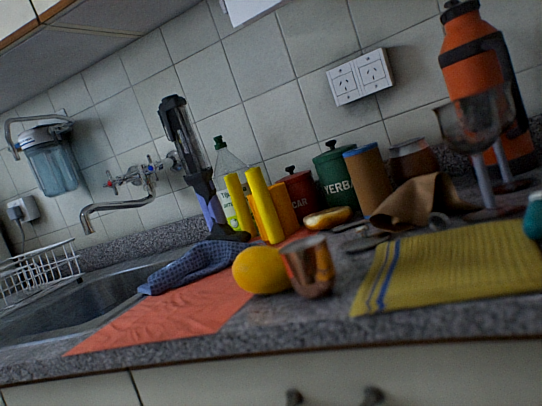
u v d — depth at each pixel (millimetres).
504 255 463
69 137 1404
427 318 424
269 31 1044
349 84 957
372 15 943
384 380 488
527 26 843
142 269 1181
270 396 561
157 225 1343
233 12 877
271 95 1080
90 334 734
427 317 423
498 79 759
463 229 555
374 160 796
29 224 1588
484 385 443
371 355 487
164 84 1206
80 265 1498
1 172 1578
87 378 709
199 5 1105
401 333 438
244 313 568
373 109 986
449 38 783
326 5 977
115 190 1241
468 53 757
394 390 486
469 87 771
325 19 984
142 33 1171
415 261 519
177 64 1173
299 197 984
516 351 423
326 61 1004
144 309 757
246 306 591
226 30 1090
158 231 1317
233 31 1083
